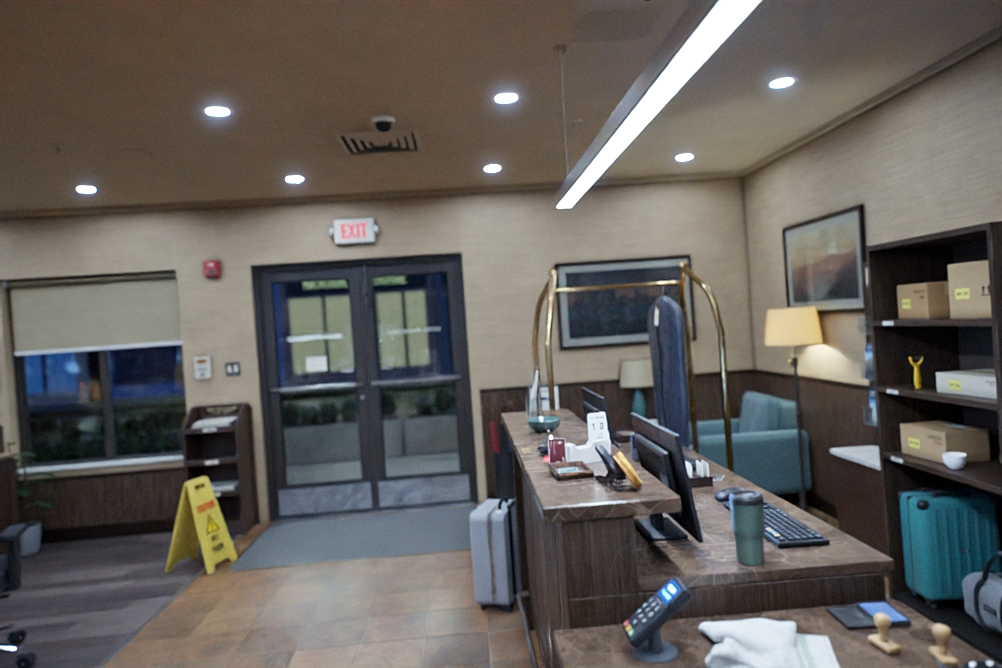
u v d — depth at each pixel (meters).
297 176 5.171
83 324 5.921
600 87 3.637
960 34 3.292
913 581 3.490
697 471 2.652
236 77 3.168
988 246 2.808
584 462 2.098
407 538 5.202
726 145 5.136
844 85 3.920
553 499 1.777
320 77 3.230
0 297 5.806
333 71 3.168
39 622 4.140
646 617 1.549
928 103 3.760
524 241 6.051
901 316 3.525
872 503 3.999
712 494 2.477
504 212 6.038
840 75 3.741
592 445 2.194
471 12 2.669
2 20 2.517
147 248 5.866
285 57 2.978
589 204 6.081
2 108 3.395
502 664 3.202
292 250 5.935
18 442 5.904
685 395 3.869
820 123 4.709
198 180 5.100
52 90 3.199
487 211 6.030
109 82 3.141
